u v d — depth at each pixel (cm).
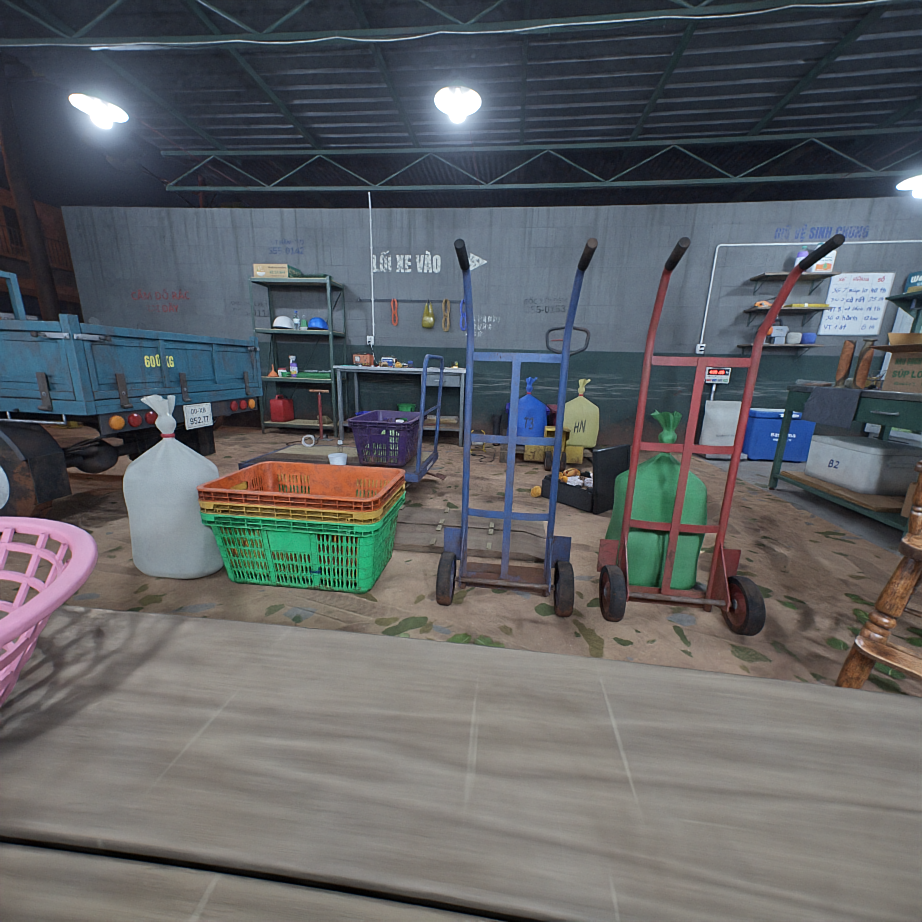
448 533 165.2
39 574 171.7
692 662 130.9
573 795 16.8
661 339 460.9
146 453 164.5
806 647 140.5
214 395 248.2
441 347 491.0
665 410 477.7
